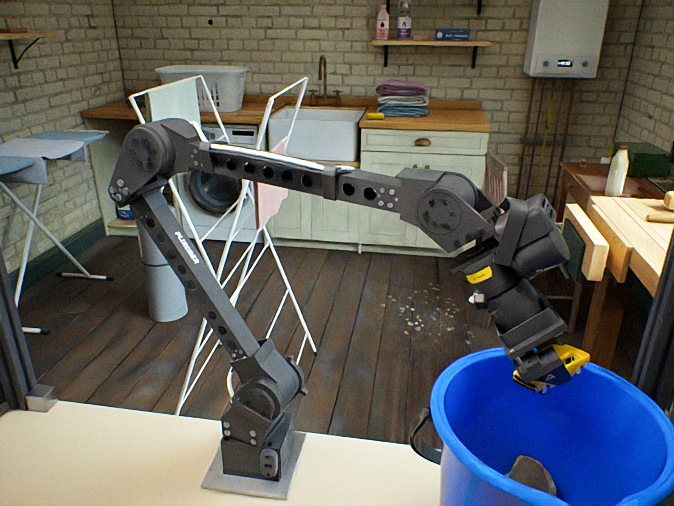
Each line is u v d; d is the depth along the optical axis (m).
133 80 4.133
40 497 0.840
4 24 2.944
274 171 0.668
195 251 0.806
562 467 0.772
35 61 3.202
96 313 2.984
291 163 0.659
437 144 3.357
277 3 3.748
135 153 0.714
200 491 0.852
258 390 0.792
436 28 3.651
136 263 3.583
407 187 0.607
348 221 3.649
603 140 3.759
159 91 1.781
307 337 2.772
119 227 4.000
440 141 3.347
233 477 0.867
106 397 2.331
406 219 0.622
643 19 3.375
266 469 0.839
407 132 3.350
